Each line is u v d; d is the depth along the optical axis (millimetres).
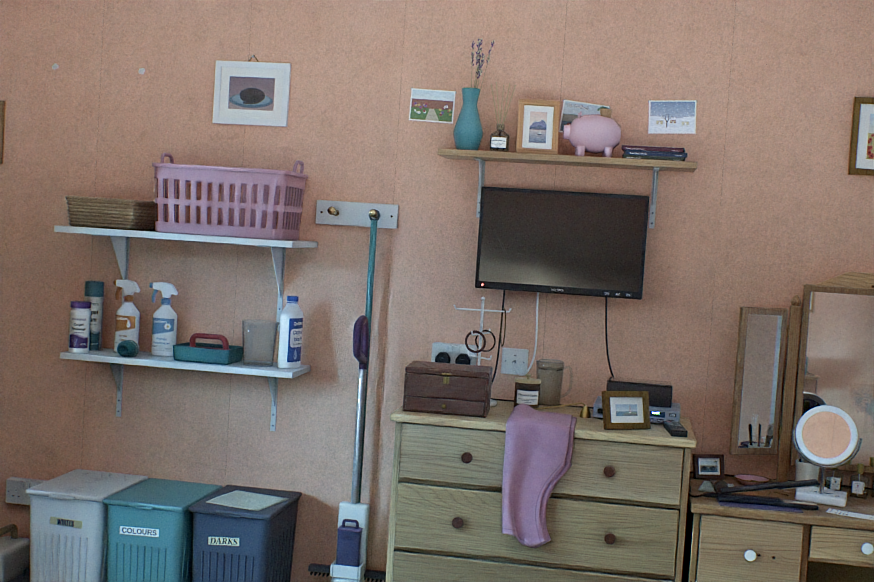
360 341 3687
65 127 4080
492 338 3862
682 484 3335
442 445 3427
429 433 3432
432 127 3868
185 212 4020
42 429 4138
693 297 3750
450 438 3422
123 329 3961
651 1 3737
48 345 4122
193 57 3994
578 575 3375
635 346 3786
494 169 3840
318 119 3931
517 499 3354
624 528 3349
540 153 3689
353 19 3898
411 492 3447
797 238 3691
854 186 3657
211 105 3990
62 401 4121
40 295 4120
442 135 3864
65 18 4065
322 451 3972
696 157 3732
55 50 4075
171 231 3717
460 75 3846
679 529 3341
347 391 3950
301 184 3858
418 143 3878
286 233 3746
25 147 4108
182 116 4009
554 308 3825
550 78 3798
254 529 3614
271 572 3690
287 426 3989
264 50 3952
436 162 3870
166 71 4012
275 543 3701
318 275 3951
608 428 3373
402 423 3445
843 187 3662
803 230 3687
